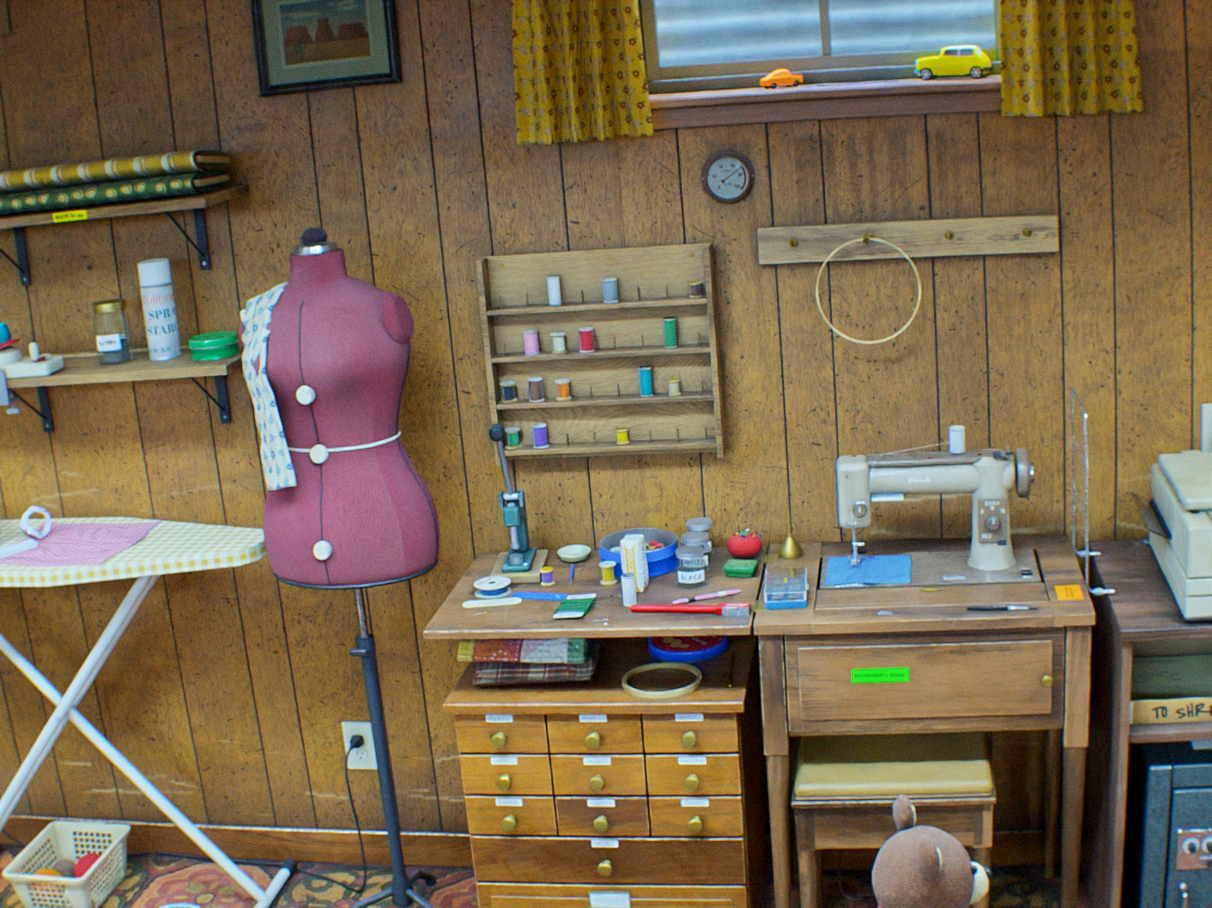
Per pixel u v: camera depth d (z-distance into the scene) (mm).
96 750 3660
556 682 3024
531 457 3259
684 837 2976
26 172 3072
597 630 2842
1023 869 3308
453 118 3112
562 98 3015
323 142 3169
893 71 3135
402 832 3561
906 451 3138
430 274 3206
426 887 3477
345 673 3483
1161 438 3041
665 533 3190
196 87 3182
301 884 3523
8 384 3177
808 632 2775
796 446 3173
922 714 2790
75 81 3222
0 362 3170
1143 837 2812
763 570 3085
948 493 2939
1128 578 2879
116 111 3225
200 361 3151
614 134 3006
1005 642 2729
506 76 3072
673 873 2996
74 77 3220
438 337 3239
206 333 3230
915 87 2917
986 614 2729
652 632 2824
